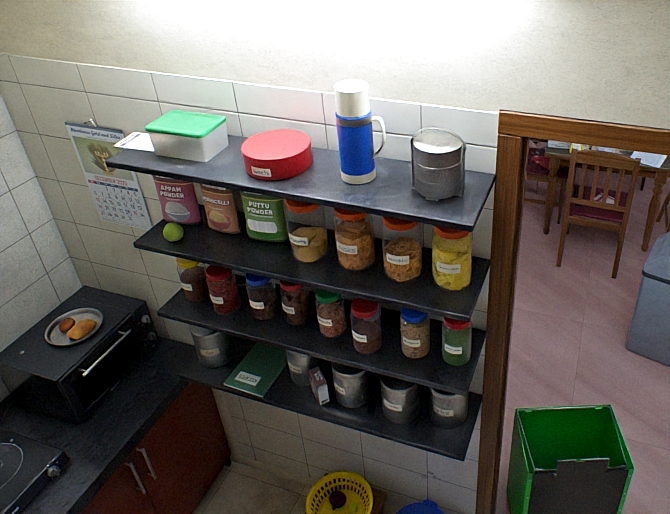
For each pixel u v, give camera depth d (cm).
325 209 187.4
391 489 260.2
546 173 453.6
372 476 259.8
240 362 222.8
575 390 331.0
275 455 278.1
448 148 142.3
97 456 207.2
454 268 158.9
